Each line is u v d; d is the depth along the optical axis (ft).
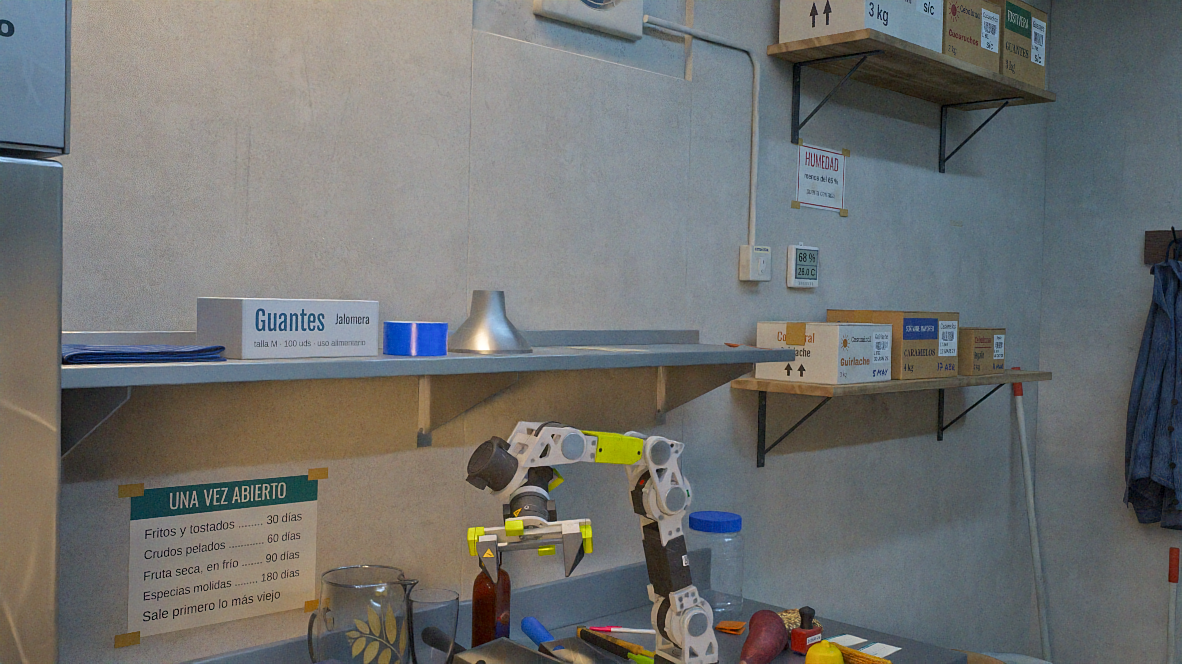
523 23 6.897
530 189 6.900
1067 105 11.954
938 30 8.774
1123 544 11.576
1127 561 11.549
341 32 5.921
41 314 2.541
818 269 9.139
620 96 7.430
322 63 5.848
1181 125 11.171
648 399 7.738
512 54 6.758
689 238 7.982
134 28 5.153
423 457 6.403
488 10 6.699
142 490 5.250
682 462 8.020
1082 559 11.867
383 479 6.215
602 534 7.466
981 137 11.054
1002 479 11.668
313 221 5.845
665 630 5.582
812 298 9.094
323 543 5.960
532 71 6.876
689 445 8.068
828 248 9.230
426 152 6.337
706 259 8.124
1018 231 11.714
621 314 7.516
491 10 6.715
